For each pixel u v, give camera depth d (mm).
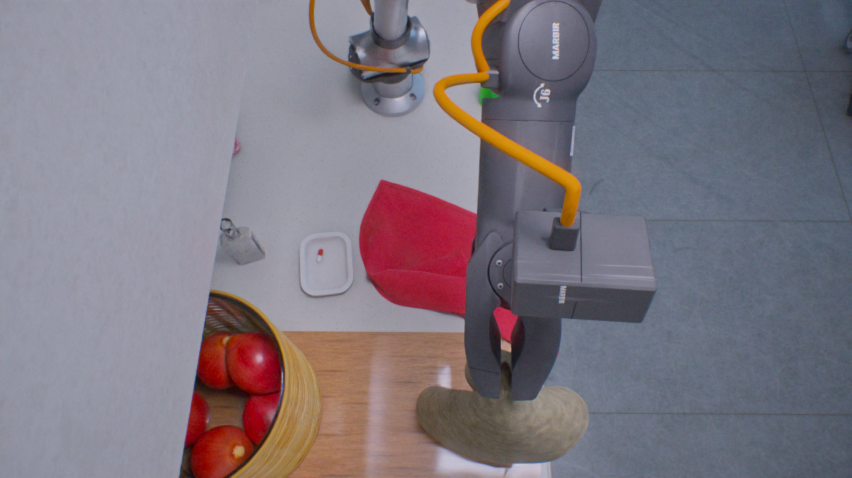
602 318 289
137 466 263
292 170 910
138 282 263
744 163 1941
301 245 842
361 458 741
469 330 399
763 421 1614
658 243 1828
